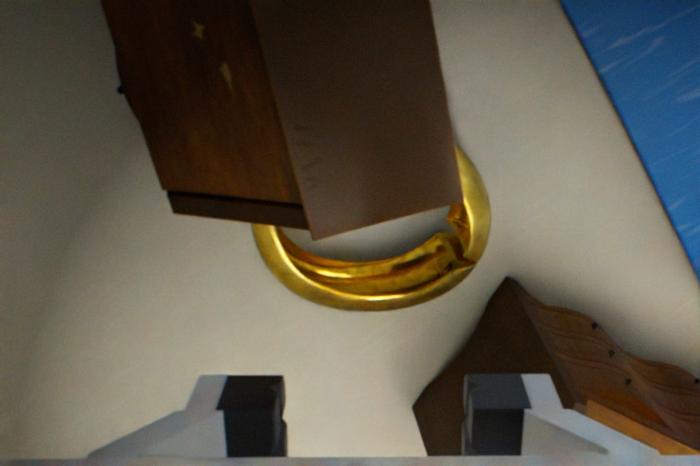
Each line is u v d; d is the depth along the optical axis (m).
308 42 0.162
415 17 0.165
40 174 0.264
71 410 0.320
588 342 0.322
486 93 0.291
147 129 0.197
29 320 0.294
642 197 0.331
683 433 0.324
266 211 0.195
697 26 0.283
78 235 0.281
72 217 0.276
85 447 0.332
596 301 0.355
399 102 0.175
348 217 0.188
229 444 0.148
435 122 0.180
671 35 0.283
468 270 0.300
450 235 0.315
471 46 0.279
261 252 0.281
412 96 0.175
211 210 0.203
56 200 0.271
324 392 0.347
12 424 0.316
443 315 0.341
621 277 0.351
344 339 0.335
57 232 0.278
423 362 0.351
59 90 0.250
